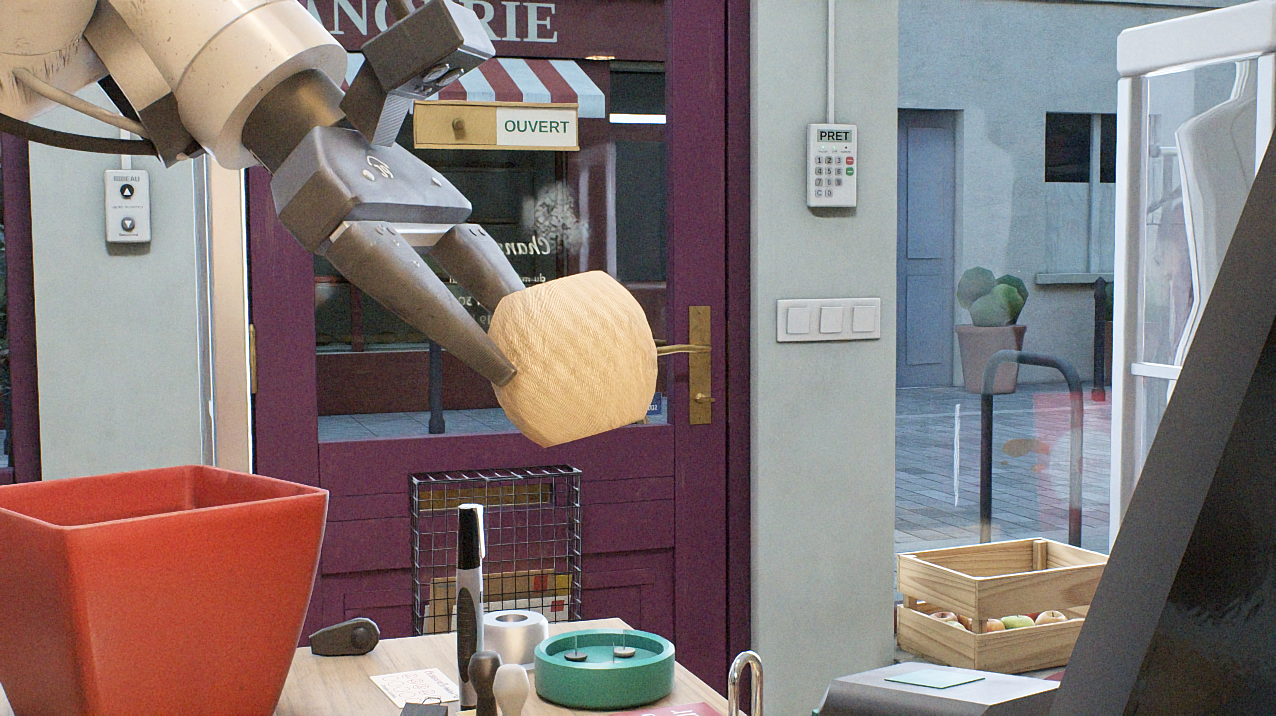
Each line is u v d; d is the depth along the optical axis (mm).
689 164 2849
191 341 2536
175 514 931
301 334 2634
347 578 2705
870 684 587
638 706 1071
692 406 2883
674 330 2865
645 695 1067
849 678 602
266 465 2631
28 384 2610
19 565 937
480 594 1051
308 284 2632
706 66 2845
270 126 634
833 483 2955
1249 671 114
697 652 2930
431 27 616
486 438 2758
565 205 2793
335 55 656
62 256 2459
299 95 634
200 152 668
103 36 616
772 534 2920
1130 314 1901
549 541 2713
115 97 679
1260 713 112
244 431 1308
